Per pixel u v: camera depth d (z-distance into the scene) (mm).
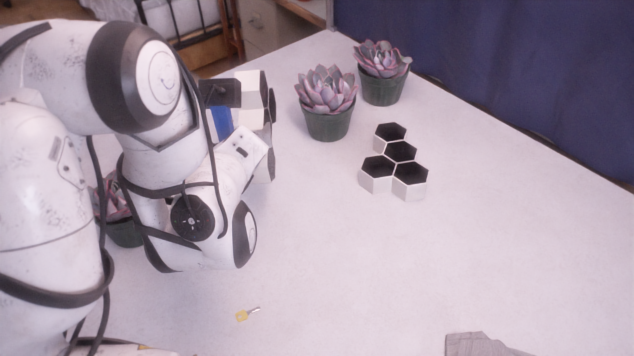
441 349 868
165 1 2704
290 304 945
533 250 1016
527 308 920
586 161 1194
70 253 409
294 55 1628
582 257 998
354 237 1059
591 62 1074
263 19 2477
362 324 909
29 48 419
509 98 1285
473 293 948
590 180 1156
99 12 3065
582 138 1175
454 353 856
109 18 3045
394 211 1109
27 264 386
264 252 1039
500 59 1260
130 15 2665
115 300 967
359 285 971
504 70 1258
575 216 1078
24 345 407
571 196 1122
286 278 989
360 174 1145
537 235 1044
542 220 1073
